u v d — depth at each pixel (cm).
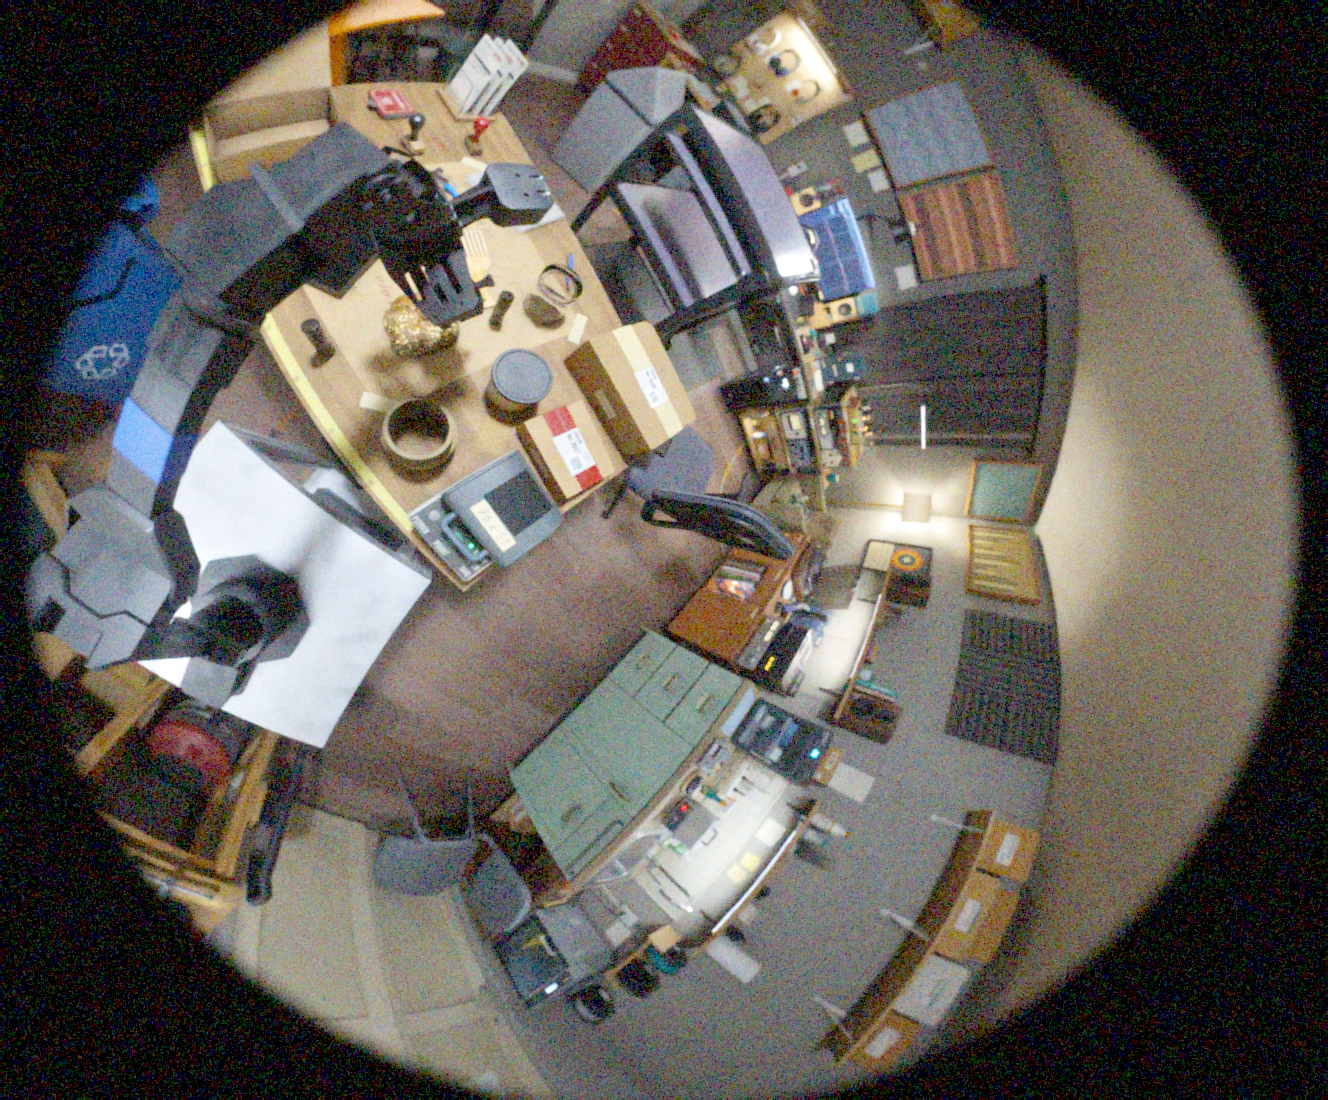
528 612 133.7
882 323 140.2
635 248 120.0
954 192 58.2
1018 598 114.6
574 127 68.0
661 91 47.6
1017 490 138.7
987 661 104.4
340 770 67.3
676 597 208.2
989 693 92.4
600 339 41.6
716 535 106.2
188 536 6.3
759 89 58.2
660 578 194.2
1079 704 50.6
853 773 101.1
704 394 201.2
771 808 103.2
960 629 129.3
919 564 180.4
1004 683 91.0
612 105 55.5
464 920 51.7
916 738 99.1
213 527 18.6
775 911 58.7
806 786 97.7
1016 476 134.9
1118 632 42.1
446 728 105.4
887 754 100.5
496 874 64.0
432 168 21.1
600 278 112.0
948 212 68.6
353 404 27.4
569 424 45.4
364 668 36.5
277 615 25.1
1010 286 75.9
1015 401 111.4
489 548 31.8
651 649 165.2
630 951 52.9
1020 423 116.3
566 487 46.8
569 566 147.0
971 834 47.7
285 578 27.1
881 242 107.3
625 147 78.2
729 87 62.3
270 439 31.0
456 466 39.1
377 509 75.9
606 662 171.0
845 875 62.4
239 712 18.6
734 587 207.9
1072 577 84.0
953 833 54.8
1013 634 104.7
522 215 13.2
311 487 59.9
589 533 153.0
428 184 7.6
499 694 124.9
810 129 71.1
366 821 68.8
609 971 38.9
